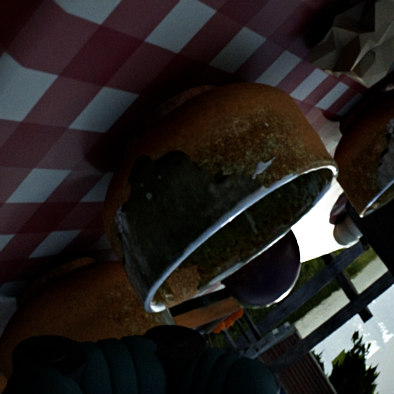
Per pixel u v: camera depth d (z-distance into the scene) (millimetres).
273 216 377
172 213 272
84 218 374
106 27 241
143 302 297
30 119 257
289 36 350
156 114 317
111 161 336
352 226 1001
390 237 746
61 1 217
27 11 220
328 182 339
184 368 121
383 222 738
